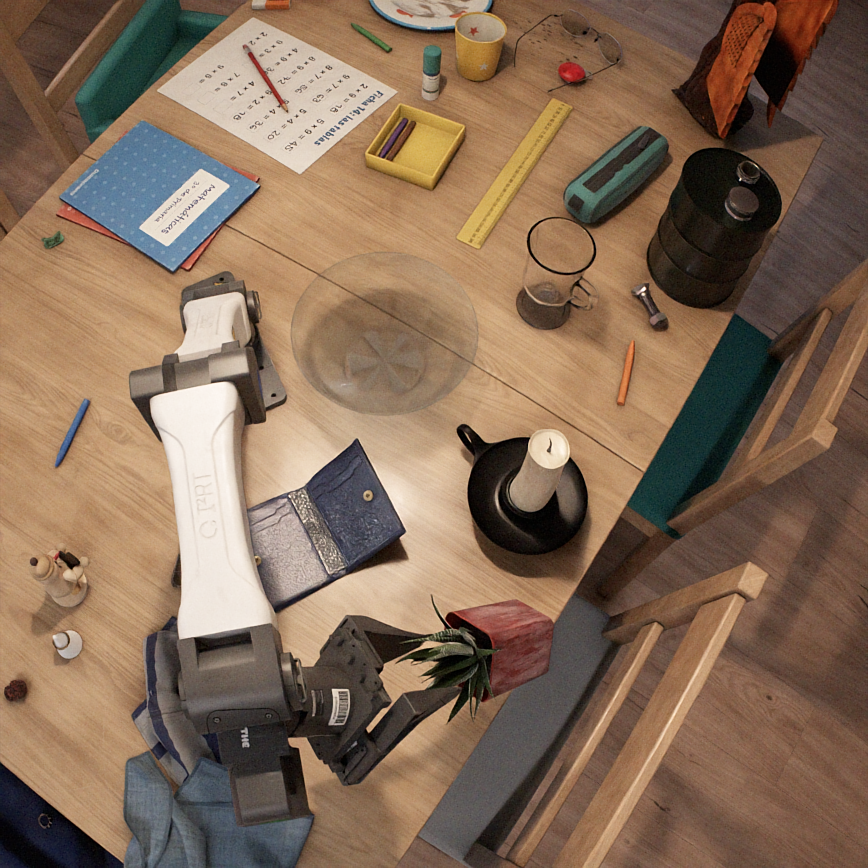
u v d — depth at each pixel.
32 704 0.970
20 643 0.986
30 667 0.980
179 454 0.628
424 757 0.954
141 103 1.165
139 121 1.156
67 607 0.995
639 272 1.085
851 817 1.642
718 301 1.064
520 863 1.003
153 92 1.170
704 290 1.031
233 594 0.607
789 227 1.960
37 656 0.982
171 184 1.112
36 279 1.096
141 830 0.930
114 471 1.031
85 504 1.022
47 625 0.990
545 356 1.057
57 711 0.968
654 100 1.158
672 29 2.124
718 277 0.998
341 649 0.750
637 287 1.054
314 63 1.174
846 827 1.637
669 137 1.141
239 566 0.613
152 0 1.305
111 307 1.082
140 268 1.095
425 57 1.070
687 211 0.927
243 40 1.191
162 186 1.111
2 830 1.203
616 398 1.044
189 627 0.603
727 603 0.852
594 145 1.135
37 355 1.069
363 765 0.742
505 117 1.147
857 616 1.737
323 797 0.945
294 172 1.126
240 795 0.634
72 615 0.993
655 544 1.386
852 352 0.911
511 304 1.074
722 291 1.036
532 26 1.195
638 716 1.701
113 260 1.099
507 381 1.050
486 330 1.066
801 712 1.695
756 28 0.894
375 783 0.948
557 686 1.243
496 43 1.079
